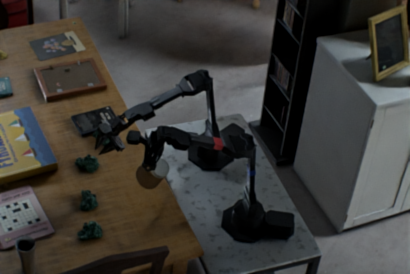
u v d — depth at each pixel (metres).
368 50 3.816
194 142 2.771
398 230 4.135
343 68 3.690
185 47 5.311
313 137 4.148
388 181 3.945
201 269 3.844
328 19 3.953
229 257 3.006
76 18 4.104
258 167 3.411
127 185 3.176
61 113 3.495
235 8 5.750
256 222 3.069
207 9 5.710
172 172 3.348
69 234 2.950
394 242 4.066
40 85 3.628
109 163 3.268
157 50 5.260
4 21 4.213
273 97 4.576
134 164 3.274
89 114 3.481
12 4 4.923
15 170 3.130
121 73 5.034
